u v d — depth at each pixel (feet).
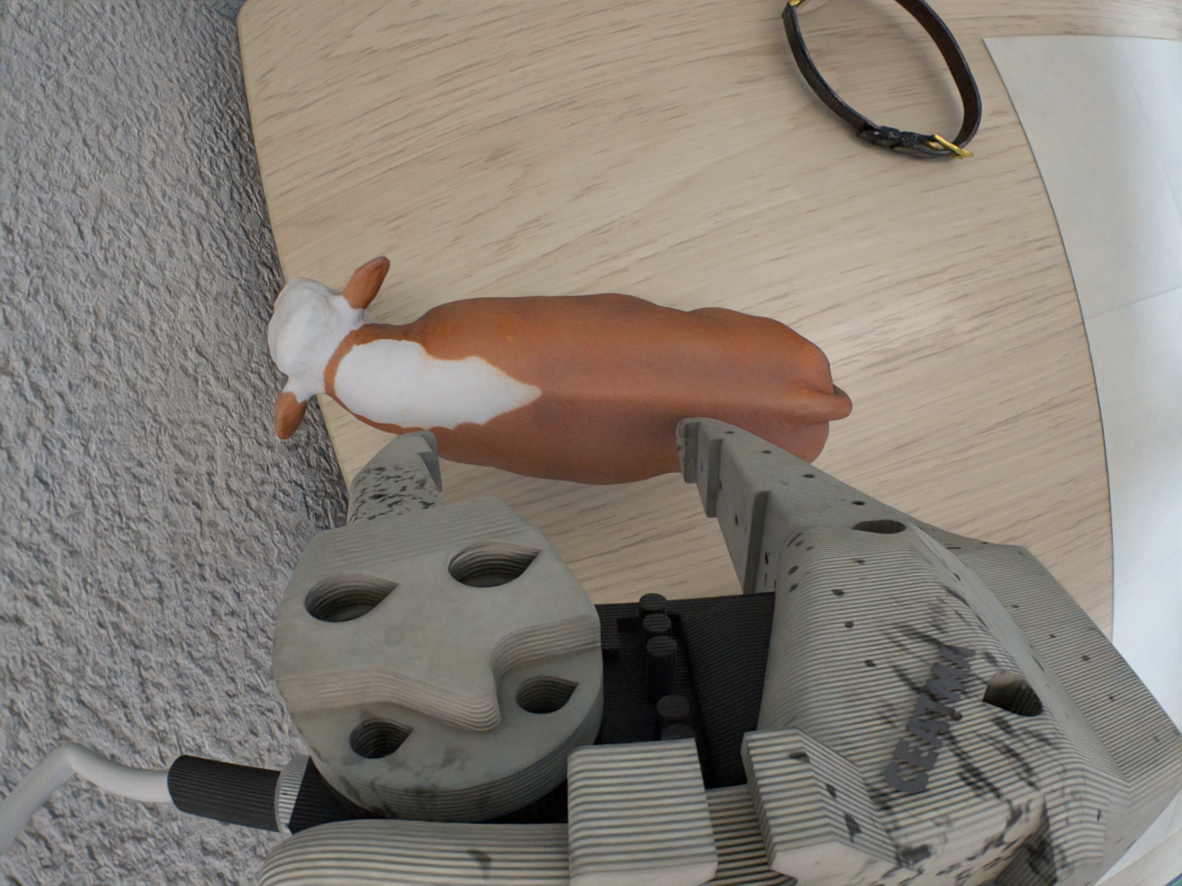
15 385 0.322
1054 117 0.520
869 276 0.585
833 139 0.568
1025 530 0.600
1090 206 0.531
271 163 0.637
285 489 0.657
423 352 0.403
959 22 0.521
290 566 0.624
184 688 0.418
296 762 0.172
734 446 0.316
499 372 0.403
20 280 0.334
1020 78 0.519
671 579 0.654
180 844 0.338
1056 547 0.598
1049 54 0.505
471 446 0.425
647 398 0.398
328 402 0.669
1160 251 0.521
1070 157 0.526
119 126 0.462
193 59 0.599
